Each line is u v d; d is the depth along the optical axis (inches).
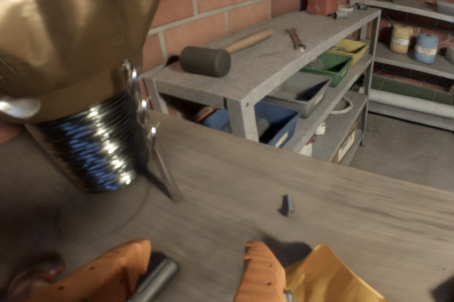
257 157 12.06
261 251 3.23
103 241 6.58
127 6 6.35
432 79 87.11
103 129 6.97
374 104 79.98
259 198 10.21
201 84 17.85
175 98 21.96
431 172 67.38
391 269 8.99
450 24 77.02
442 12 63.73
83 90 5.55
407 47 75.04
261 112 30.40
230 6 26.26
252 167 11.47
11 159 7.24
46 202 6.63
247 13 29.52
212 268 7.37
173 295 6.24
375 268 8.90
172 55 20.21
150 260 6.79
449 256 9.83
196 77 18.57
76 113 5.92
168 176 8.18
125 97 7.76
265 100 32.51
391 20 78.62
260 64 22.27
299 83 38.70
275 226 9.36
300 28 33.12
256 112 30.51
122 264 2.12
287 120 30.27
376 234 10.09
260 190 10.55
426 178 65.26
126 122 8.03
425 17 76.95
